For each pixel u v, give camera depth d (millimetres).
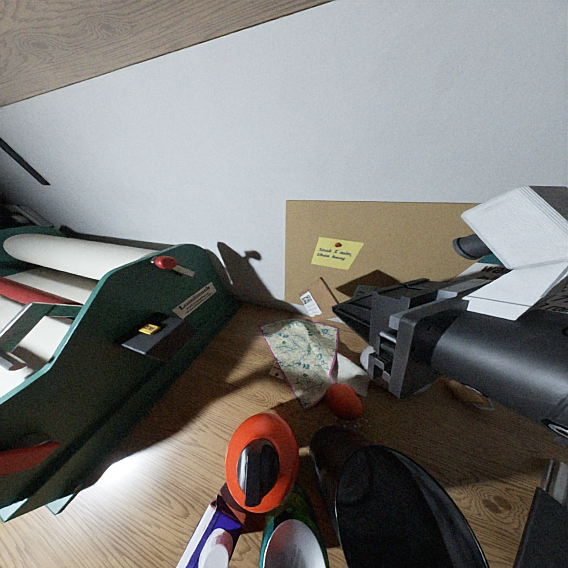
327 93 155
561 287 60
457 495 223
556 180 153
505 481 233
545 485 225
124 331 250
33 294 252
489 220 57
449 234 208
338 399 278
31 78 199
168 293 302
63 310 225
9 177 427
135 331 251
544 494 209
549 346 53
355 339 441
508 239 54
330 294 194
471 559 111
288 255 325
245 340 445
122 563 188
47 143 302
